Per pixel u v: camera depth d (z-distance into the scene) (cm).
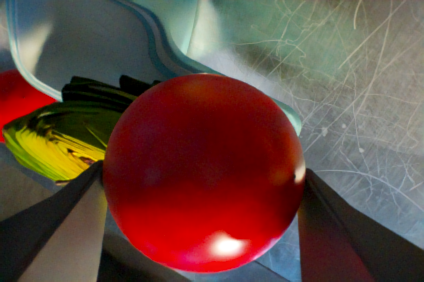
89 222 12.4
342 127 26.8
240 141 11.5
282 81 27.0
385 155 26.6
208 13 26.7
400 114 24.8
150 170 11.5
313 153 28.8
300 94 26.9
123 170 12.0
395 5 21.9
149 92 12.9
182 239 11.7
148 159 11.6
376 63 23.9
